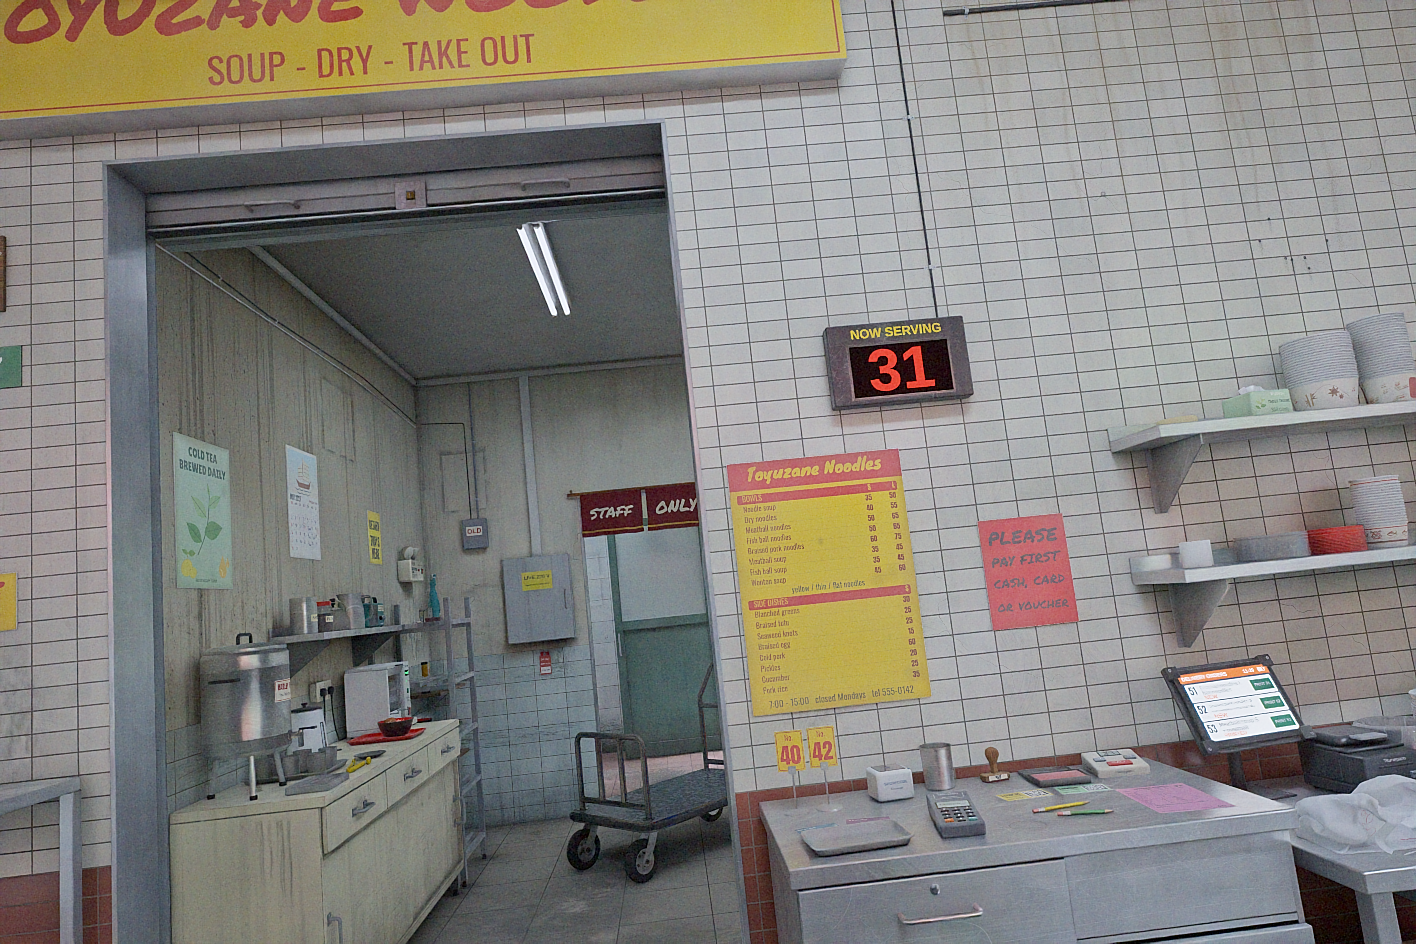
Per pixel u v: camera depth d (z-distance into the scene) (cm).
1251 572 190.0
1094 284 221.0
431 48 213.2
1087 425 215.9
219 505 325.9
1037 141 225.7
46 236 212.3
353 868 301.7
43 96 207.7
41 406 206.7
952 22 229.4
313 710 347.1
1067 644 208.3
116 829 194.4
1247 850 154.4
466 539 595.4
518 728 586.6
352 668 445.5
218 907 272.3
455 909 418.1
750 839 199.5
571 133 222.8
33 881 192.5
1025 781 192.1
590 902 408.2
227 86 209.8
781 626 205.9
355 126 219.2
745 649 205.3
